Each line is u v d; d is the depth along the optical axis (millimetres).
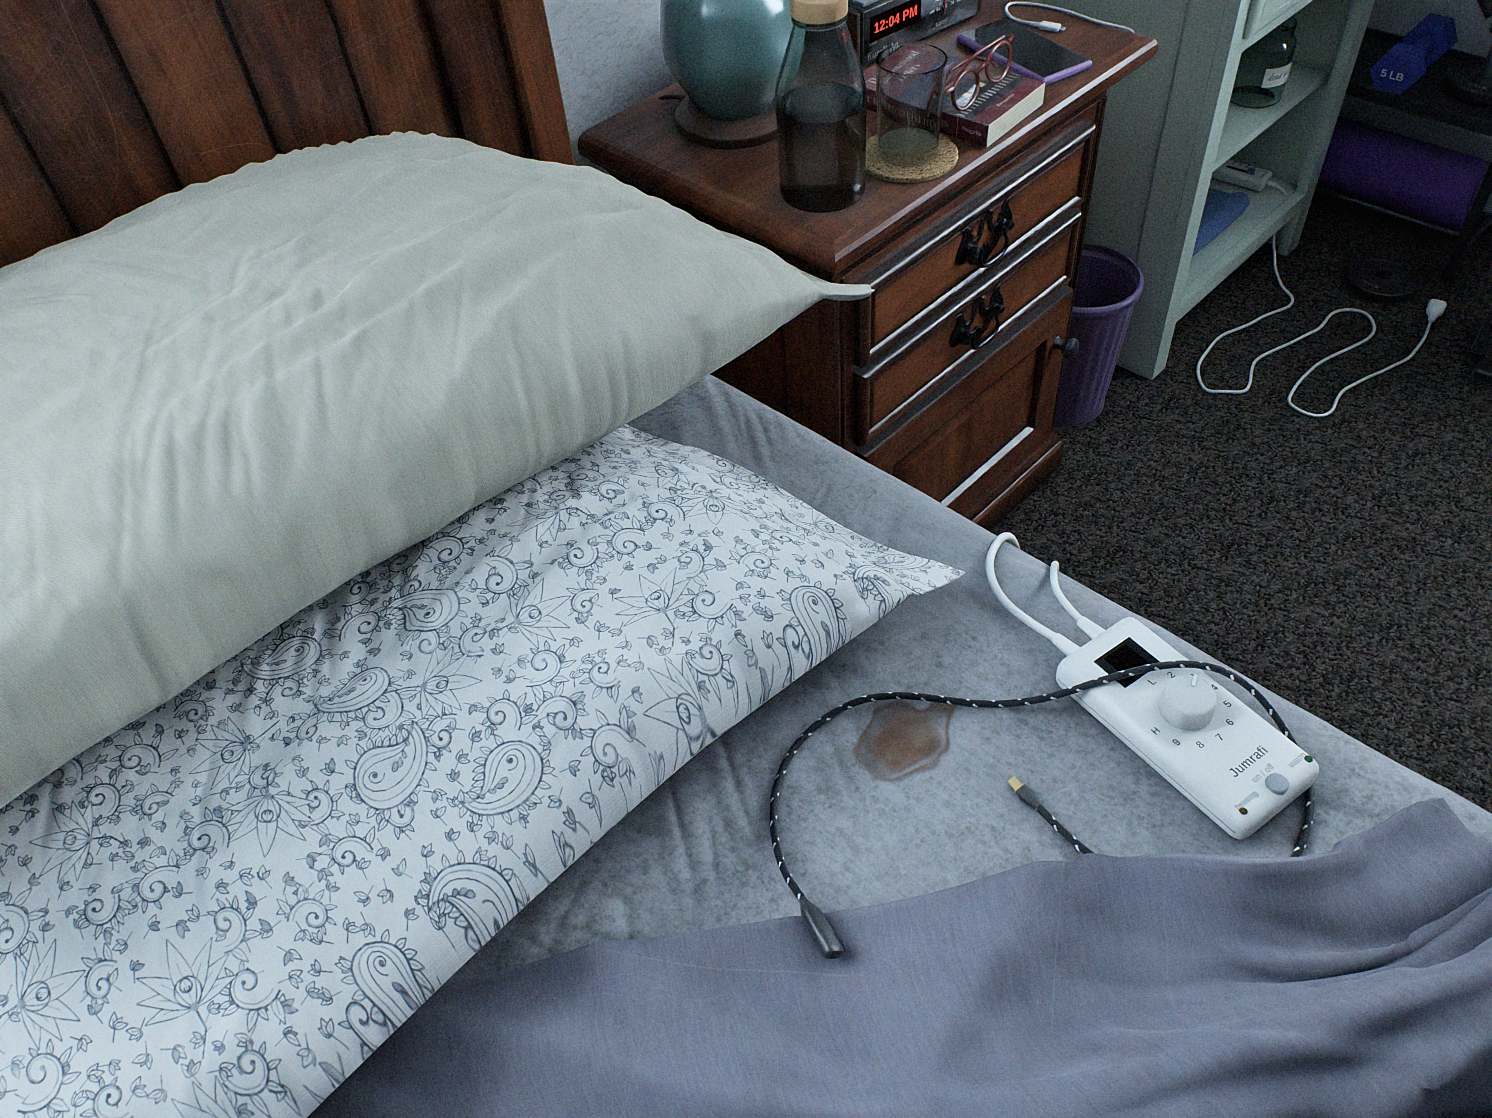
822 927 657
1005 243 1340
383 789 624
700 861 732
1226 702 750
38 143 839
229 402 618
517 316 695
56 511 570
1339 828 720
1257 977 616
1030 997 632
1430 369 1933
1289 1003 581
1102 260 1816
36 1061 530
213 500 592
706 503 755
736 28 1136
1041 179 1360
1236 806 700
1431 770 1436
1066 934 651
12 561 553
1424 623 1586
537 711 656
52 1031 539
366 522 637
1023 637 830
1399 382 1916
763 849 734
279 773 614
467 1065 623
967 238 1298
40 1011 542
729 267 785
